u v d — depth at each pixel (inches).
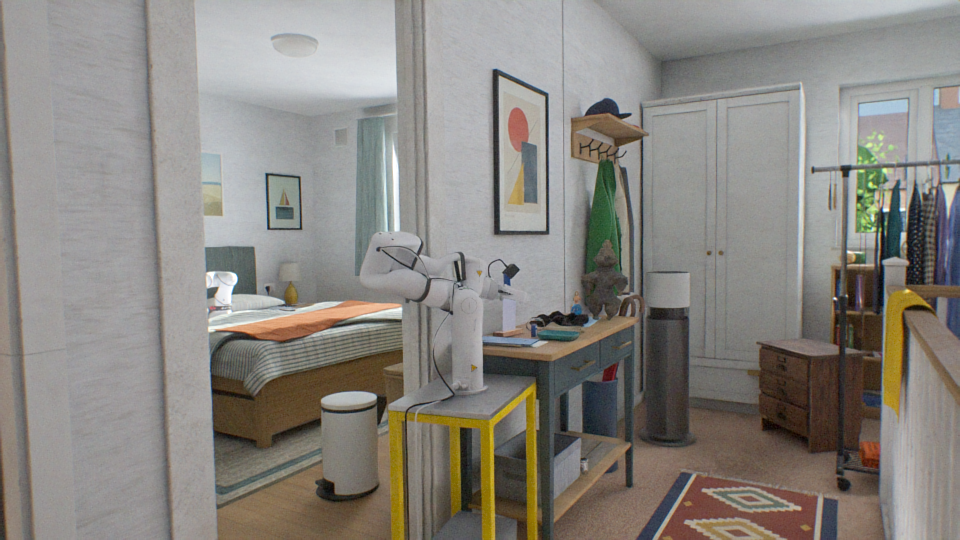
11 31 40.56
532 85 108.98
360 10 137.86
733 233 155.30
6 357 41.74
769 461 124.89
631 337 110.74
